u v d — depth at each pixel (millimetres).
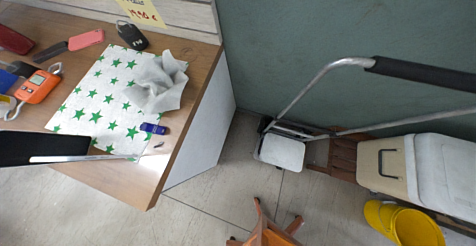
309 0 305
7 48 497
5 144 260
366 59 228
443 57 328
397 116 613
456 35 282
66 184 1225
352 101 613
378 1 270
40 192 1216
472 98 408
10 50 506
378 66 222
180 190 1150
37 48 556
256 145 1229
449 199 448
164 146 387
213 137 776
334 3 296
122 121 420
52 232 1106
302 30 375
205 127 596
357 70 444
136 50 508
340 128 892
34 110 456
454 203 443
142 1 418
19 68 455
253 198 1097
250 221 1047
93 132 414
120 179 365
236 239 1015
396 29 305
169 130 402
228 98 865
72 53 533
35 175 1270
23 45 525
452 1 240
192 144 508
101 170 376
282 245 513
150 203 346
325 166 1141
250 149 1226
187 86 449
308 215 1036
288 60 499
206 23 422
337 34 356
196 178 1173
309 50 430
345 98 609
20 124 441
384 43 341
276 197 1089
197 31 468
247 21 402
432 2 249
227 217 1065
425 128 633
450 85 211
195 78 458
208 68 468
